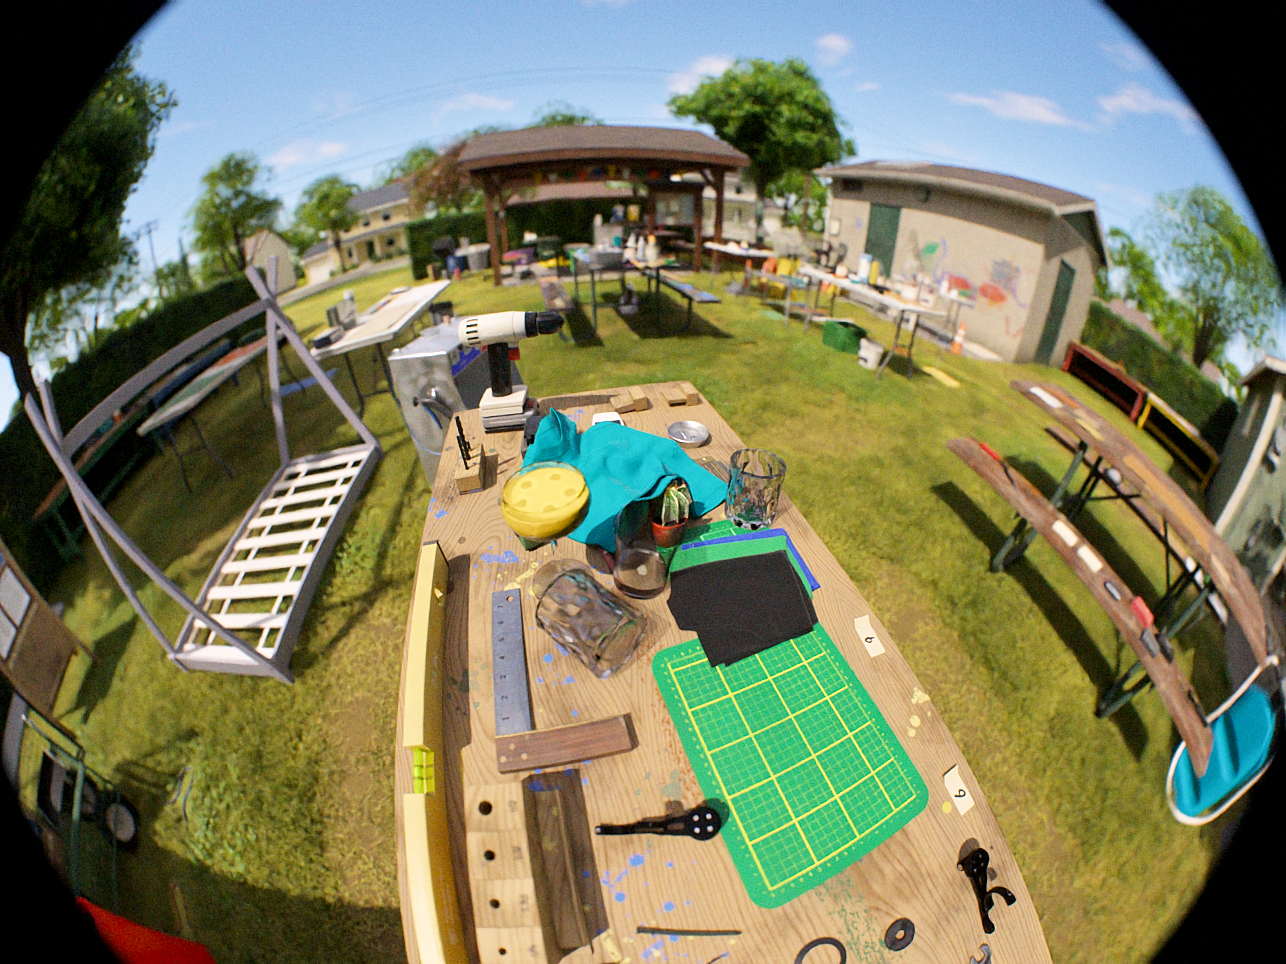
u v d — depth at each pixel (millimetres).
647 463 694
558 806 291
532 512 398
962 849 223
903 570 1468
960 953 133
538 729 370
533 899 198
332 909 523
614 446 699
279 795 716
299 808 716
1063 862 428
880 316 5282
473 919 215
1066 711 793
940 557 1481
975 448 1392
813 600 489
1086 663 937
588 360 3100
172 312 2704
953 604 1299
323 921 482
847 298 6164
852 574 1470
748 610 462
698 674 416
